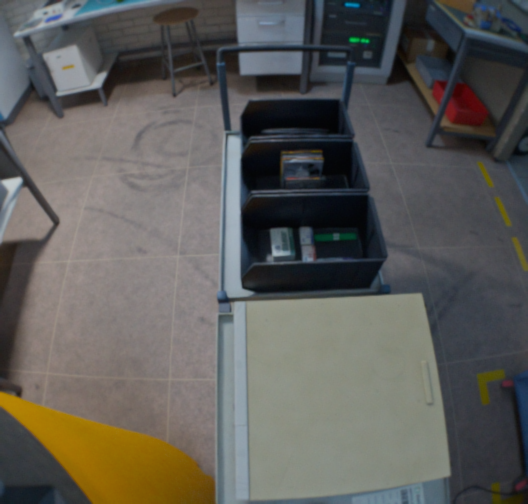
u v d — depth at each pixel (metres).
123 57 2.630
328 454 0.548
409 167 2.005
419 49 2.236
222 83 1.107
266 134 1.185
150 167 2.064
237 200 1.141
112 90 2.535
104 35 2.417
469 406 1.334
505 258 1.682
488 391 1.357
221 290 0.989
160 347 1.533
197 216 1.868
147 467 0.711
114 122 2.314
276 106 1.181
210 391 1.436
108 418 1.381
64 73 2.127
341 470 0.533
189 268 1.719
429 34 2.212
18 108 2.506
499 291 1.591
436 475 0.512
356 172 1.029
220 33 2.512
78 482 0.429
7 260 1.789
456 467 1.212
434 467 0.519
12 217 1.944
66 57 2.016
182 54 2.654
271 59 2.095
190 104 2.358
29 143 2.293
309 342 0.646
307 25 1.892
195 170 2.031
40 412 0.568
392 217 1.827
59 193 2.010
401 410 0.575
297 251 1.037
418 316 0.659
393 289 1.626
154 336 1.559
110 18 2.289
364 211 0.981
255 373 0.623
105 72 2.343
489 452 1.223
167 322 1.589
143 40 2.510
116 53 2.495
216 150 2.107
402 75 2.528
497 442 1.239
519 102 1.679
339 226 1.064
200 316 1.599
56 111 2.345
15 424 0.411
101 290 1.678
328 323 0.662
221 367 0.738
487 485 1.152
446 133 1.979
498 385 1.364
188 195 1.941
